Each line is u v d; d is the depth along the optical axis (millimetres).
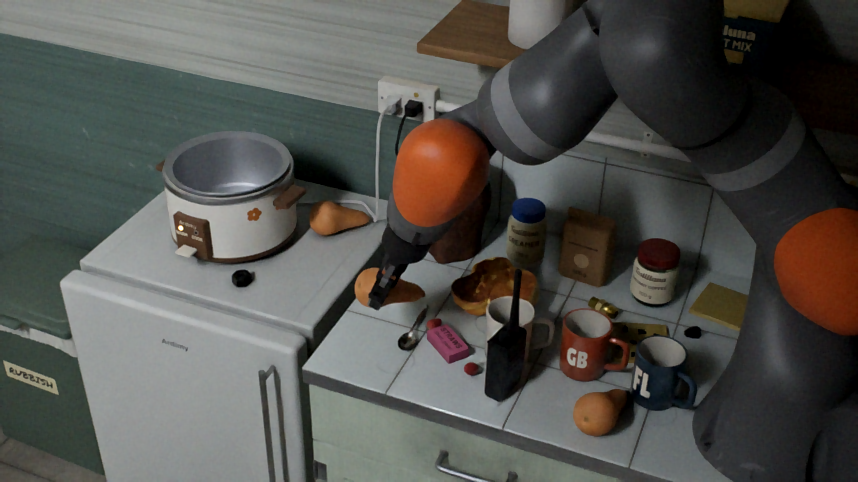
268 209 1883
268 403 1841
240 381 1839
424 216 1442
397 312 1824
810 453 1464
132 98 2308
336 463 1817
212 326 1795
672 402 1615
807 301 1289
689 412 1626
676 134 1165
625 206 1940
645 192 1907
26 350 2421
